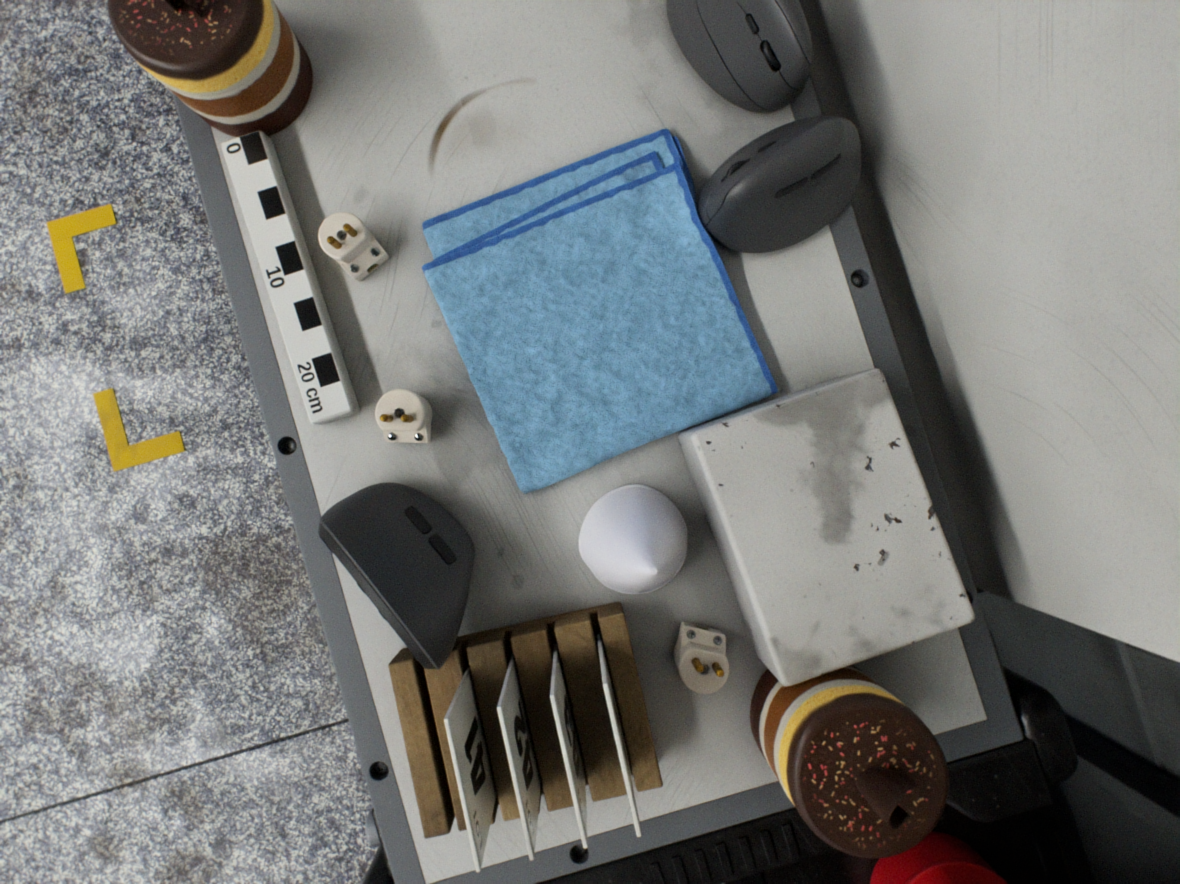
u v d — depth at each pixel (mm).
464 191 400
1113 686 630
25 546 1055
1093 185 276
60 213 1076
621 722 361
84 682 1046
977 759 385
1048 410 340
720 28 365
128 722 1043
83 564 1054
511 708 325
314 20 405
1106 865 725
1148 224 258
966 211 357
